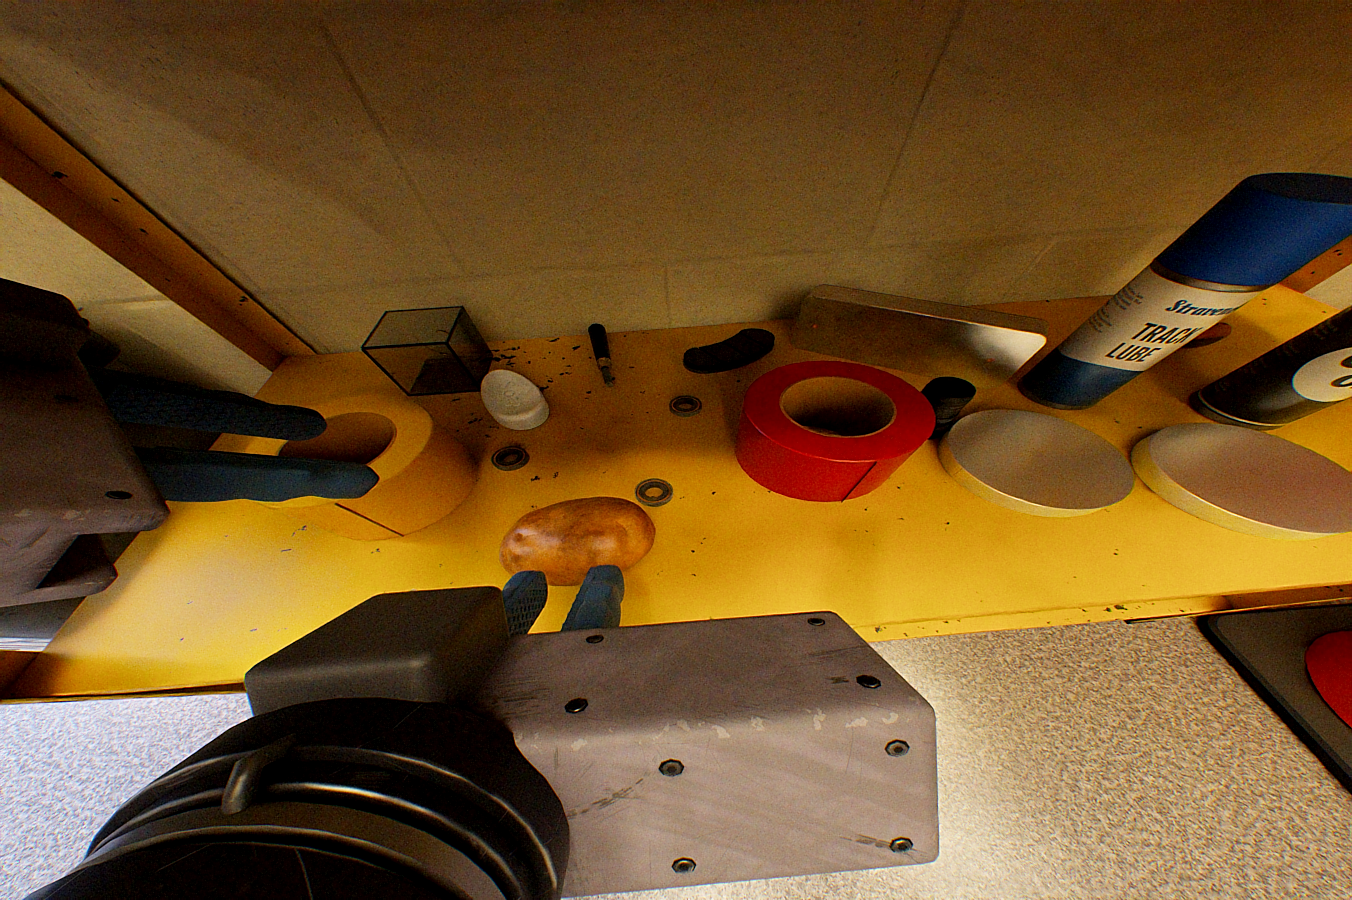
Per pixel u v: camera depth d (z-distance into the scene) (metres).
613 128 0.319
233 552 0.316
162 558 0.315
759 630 0.104
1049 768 0.583
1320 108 0.346
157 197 0.337
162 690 0.333
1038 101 0.325
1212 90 0.328
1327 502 0.288
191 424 0.183
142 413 0.168
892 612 0.267
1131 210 0.416
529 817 0.063
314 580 0.298
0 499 0.090
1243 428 0.336
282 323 0.455
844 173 0.362
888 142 0.343
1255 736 0.598
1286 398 0.323
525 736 0.072
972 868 0.522
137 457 0.121
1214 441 0.328
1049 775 0.578
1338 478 0.301
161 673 0.260
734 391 0.416
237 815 0.051
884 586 0.278
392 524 0.301
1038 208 0.406
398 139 0.314
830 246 0.425
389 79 0.283
